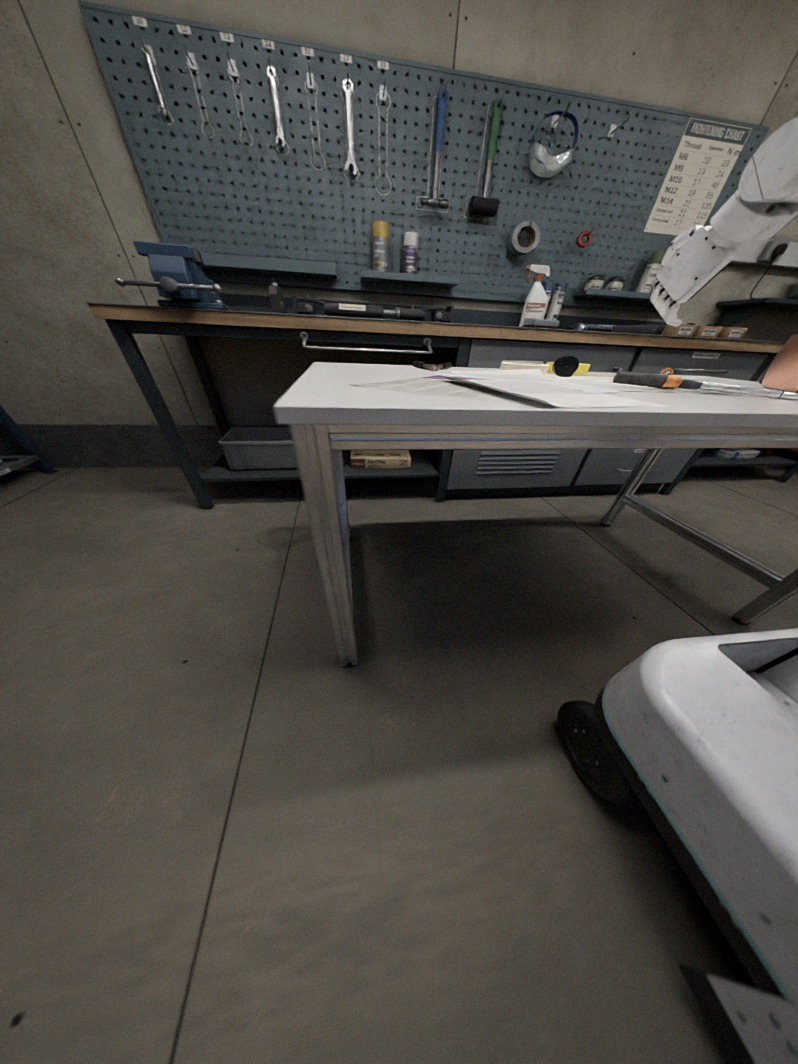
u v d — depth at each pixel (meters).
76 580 1.050
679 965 0.414
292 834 0.539
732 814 0.341
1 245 1.240
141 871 0.495
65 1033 0.380
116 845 0.519
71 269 1.312
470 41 1.073
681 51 1.149
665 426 0.424
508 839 0.545
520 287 1.552
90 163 1.136
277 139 1.119
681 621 1.003
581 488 1.811
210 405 1.691
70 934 0.441
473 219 1.360
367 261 1.405
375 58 1.054
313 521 0.463
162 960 0.426
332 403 0.360
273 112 1.100
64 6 0.936
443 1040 0.386
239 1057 0.372
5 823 0.536
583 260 1.513
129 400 1.676
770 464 2.035
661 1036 0.394
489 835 0.548
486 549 1.308
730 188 1.408
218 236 1.288
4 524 1.319
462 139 1.202
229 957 0.431
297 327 1.039
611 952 0.447
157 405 1.162
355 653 0.764
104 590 1.016
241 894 0.479
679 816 0.400
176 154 1.133
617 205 1.394
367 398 0.399
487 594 1.074
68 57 0.992
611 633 0.949
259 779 0.603
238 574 1.109
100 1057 0.368
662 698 0.429
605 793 0.550
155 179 1.165
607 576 1.186
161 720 0.687
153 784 0.590
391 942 0.447
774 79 1.226
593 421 0.403
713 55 1.165
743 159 1.349
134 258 1.316
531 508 1.654
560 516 1.590
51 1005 0.395
